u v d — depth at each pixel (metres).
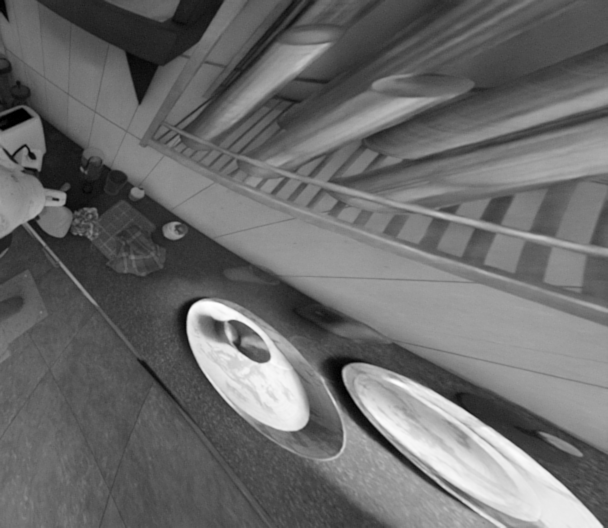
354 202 0.230
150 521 0.866
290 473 0.394
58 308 1.189
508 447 0.442
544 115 0.233
